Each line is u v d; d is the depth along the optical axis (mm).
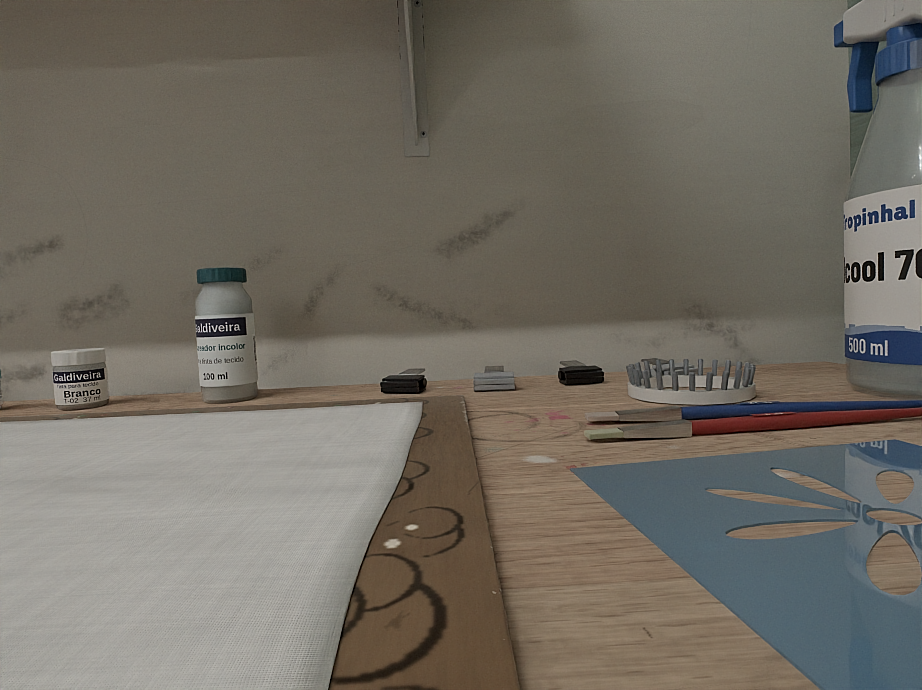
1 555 155
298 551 151
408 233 544
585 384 464
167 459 255
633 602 129
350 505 185
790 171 550
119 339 542
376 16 531
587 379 461
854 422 284
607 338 555
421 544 154
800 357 561
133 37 526
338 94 534
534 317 552
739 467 222
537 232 547
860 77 388
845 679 98
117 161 533
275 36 530
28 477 234
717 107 545
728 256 554
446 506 182
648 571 143
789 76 545
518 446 274
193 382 547
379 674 99
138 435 311
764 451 242
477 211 544
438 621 116
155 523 176
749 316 558
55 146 530
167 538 163
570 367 474
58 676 101
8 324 539
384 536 160
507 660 102
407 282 547
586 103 541
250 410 382
